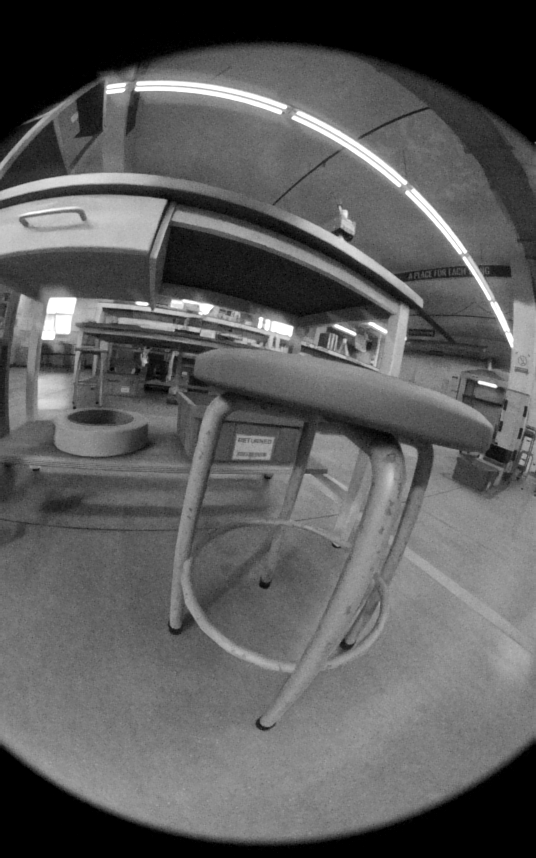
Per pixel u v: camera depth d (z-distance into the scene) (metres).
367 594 0.519
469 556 0.689
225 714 0.210
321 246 0.373
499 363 4.772
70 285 0.407
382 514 0.128
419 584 0.555
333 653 0.350
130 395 2.551
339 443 2.243
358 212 2.478
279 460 0.774
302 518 0.853
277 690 0.267
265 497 0.960
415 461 2.178
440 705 0.186
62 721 0.087
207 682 0.263
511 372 2.132
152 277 0.376
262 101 0.473
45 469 0.718
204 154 1.553
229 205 0.275
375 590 0.319
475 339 5.401
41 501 0.549
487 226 1.423
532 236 0.718
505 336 4.184
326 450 1.886
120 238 0.242
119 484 0.796
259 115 0.866
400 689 0.250
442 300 4.297
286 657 0.337
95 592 0.364
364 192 1.970
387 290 0.483
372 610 0.324
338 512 0.940
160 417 1.883
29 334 5.029
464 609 0.434
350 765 0.113
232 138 1.269
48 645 0.203
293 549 0.673
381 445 0.140
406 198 1.771
